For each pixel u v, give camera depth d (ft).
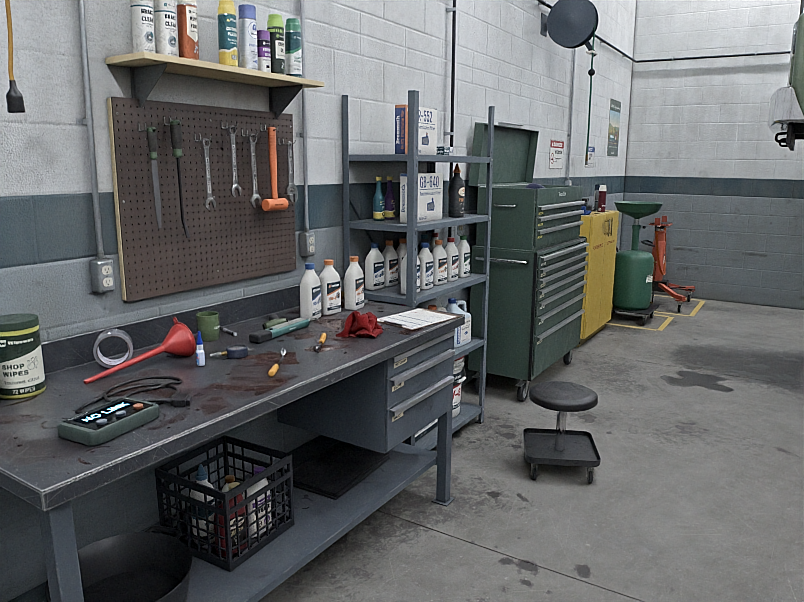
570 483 10.043
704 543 8.395
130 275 6.863
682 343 18.143
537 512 9.189
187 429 4.984
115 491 7.093
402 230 9.511
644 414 12.878
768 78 21.970
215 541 6.873
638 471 10.439
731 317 21.371
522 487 9.915
